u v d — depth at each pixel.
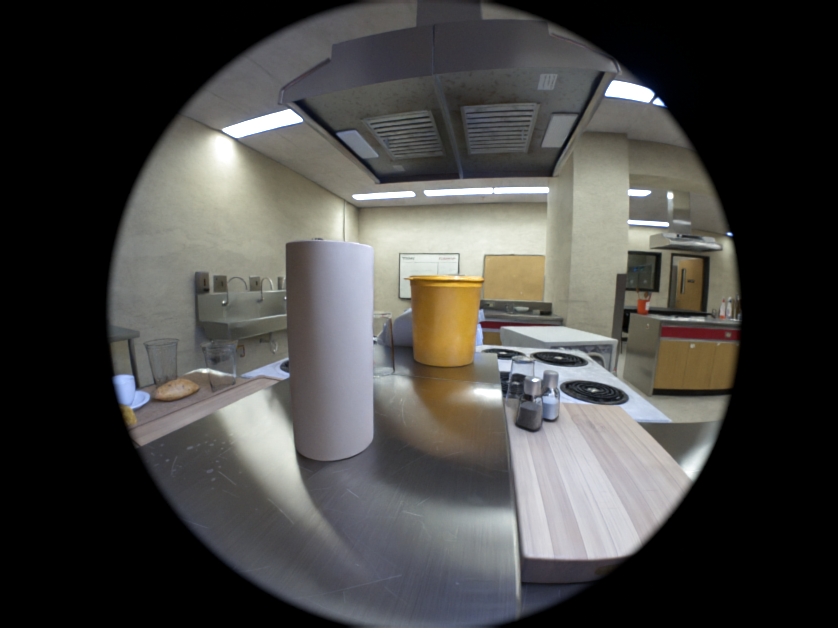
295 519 0.176
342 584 0.131
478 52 0.600
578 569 0.236
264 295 3.254
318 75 0.700
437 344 0.540
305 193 3.943
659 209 4.539
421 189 4.443
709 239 2.774
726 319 3.035
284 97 0.730
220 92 1.804
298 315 0.233
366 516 0.185
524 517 0.301
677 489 0.308
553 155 1.111
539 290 5.023
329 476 0.225
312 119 0.851
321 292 0.228
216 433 0.273
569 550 0.249
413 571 0.143
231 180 2.688
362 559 0.150
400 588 0.132
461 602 0.123
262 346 3.313
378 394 0.406
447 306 0.525
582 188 2.486
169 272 2.142
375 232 5.630
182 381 0.644
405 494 0.209
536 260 4.980
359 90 0.741
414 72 0.642
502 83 0.693
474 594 0.128
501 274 5.147
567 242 2.712
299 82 0.715
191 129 2.119
